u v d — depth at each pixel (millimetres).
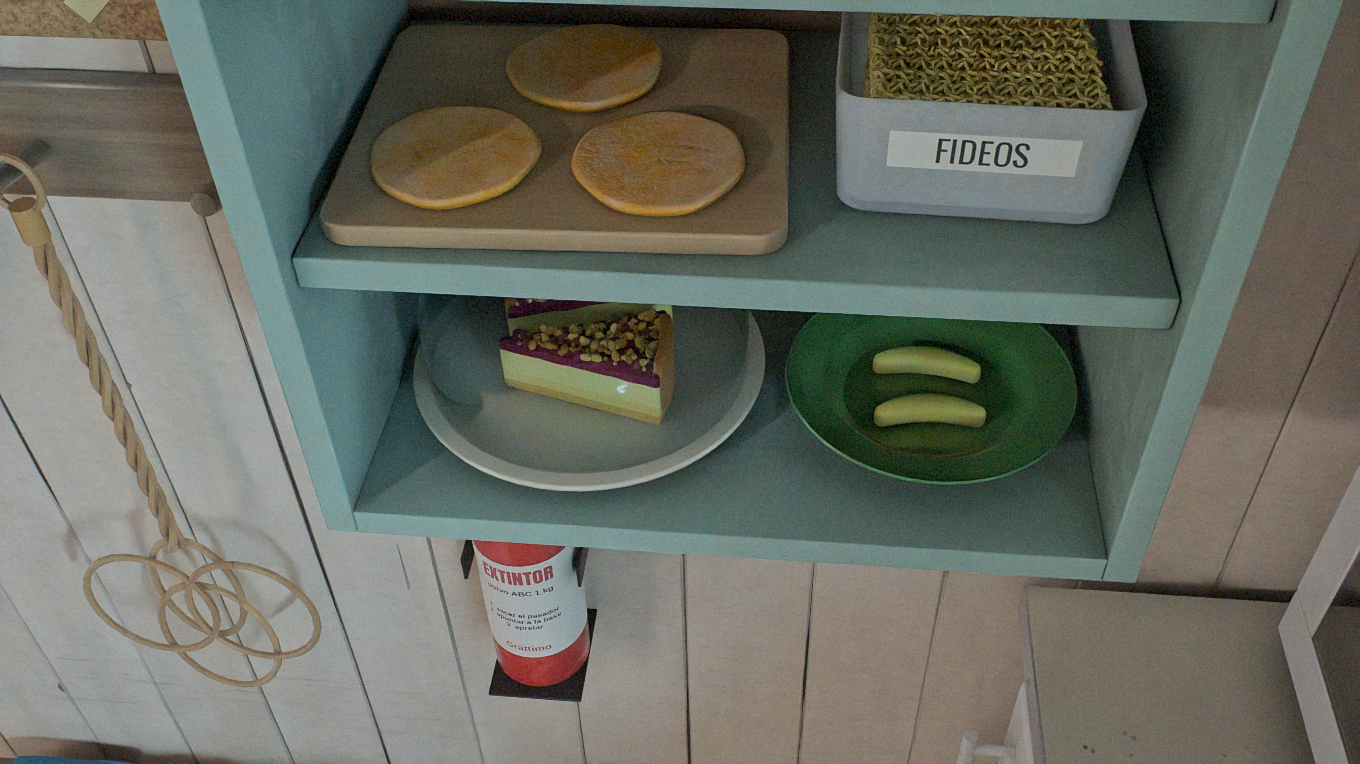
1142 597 1041
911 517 700
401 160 629
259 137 564
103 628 1272
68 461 1096
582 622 1084
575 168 621
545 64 691
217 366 998
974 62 615
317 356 647
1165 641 1010
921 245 601
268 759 1422
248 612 1226
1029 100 590
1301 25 464
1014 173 587
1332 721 891
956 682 1191
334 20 645
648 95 677
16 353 1010
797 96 695
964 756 1062
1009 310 583
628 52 697
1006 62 615
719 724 1281
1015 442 714
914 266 590
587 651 1119
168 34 513
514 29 730
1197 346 571
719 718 1274
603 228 595
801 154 656
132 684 1340
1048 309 580
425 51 714
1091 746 946
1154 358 610
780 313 823
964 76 608
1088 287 577
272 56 573
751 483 720
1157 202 619
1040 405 734
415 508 712
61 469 1105
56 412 1054
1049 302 577
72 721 1407
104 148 840
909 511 703
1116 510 665
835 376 764
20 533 1175
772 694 1235
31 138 841
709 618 1161
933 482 689
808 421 725
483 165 624
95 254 930
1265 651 1002
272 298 606
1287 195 799
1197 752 941
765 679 1219
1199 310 557
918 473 696
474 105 673
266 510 1116
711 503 710
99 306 965
